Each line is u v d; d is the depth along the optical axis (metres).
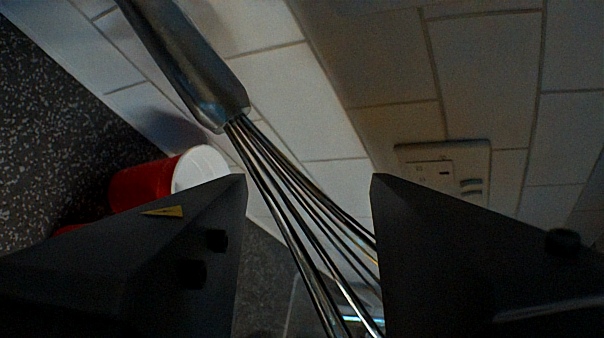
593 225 0.386
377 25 0.212
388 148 0.330
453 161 0.310
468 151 0.292
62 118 0.295
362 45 0.229
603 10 0.154
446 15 0.193
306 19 0.218
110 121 0.345
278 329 0.621
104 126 0.339
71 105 0.303
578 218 0.377
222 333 0.091
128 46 0.264
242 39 0.243
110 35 0.255
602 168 0.279
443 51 0.218
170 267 0.057
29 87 0.263
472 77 0.231
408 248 0.080
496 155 0.304
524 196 0.357
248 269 0.552
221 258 0.093
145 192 0.303
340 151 0.350
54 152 0.287
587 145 0.258
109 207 0.340
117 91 0.323
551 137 0.263
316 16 0.215
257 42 0.243
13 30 0.245
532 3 0.167
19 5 0.230
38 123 0.272
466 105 0.257
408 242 0.080
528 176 0.322
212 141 0.378
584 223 0.386
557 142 0.266
